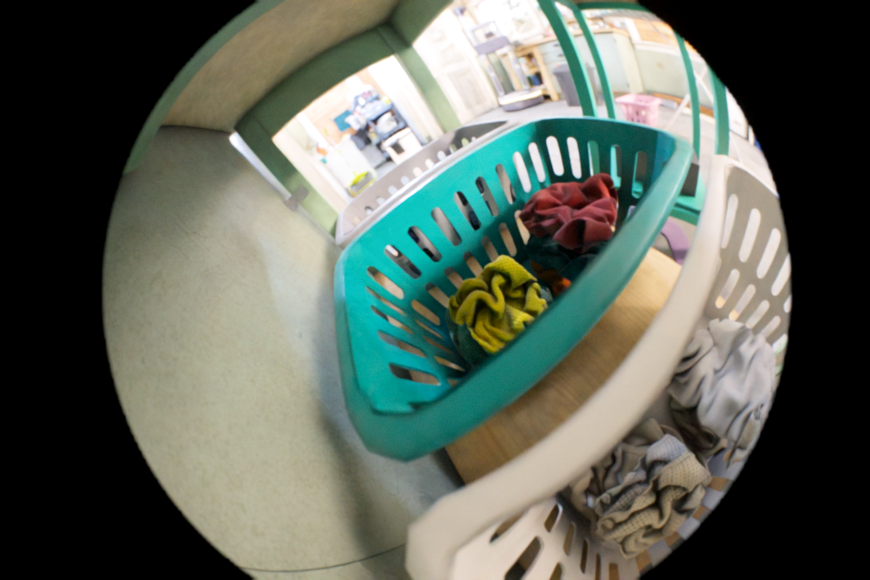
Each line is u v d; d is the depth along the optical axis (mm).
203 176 157
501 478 67
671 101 662
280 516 58
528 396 308
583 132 255
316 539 61
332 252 599
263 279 239
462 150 352
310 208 542
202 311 113
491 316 285
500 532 176
